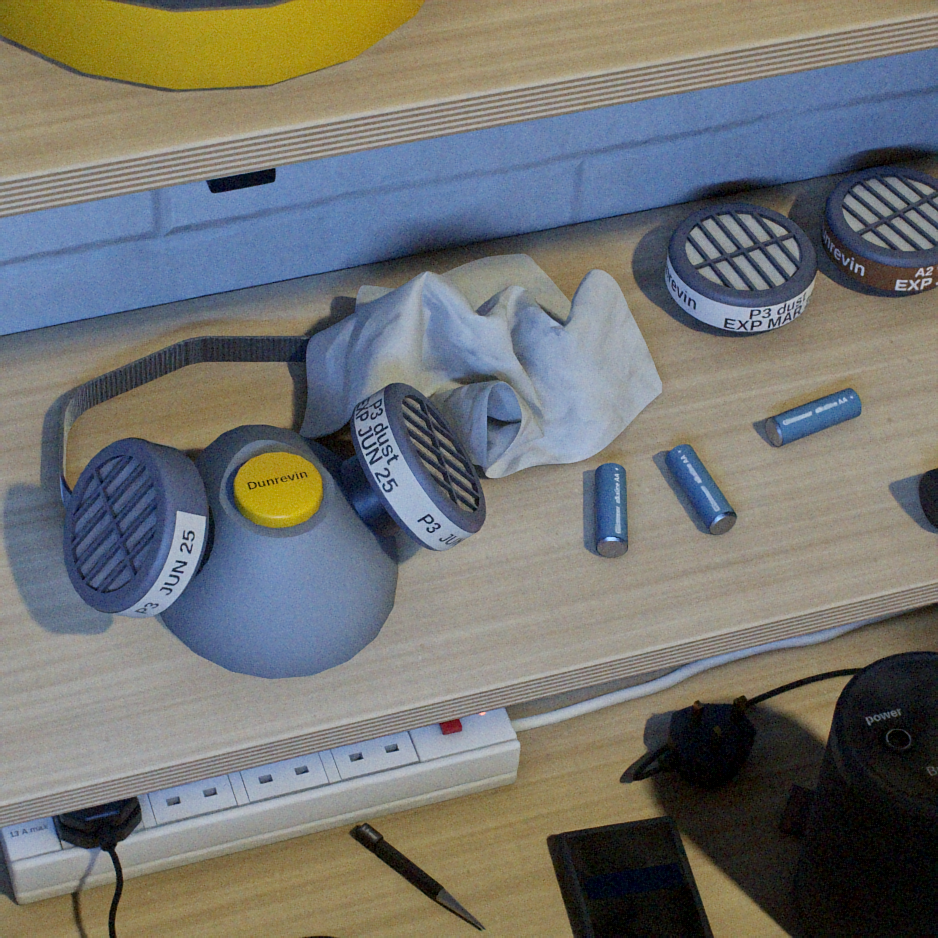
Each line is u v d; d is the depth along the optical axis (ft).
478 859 5.201
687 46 3.150
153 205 4.265
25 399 4.252
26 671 3.878
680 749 5.299
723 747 5.307
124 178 2.987
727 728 5.340
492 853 5.212
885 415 4.326
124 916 5.069
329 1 3.008
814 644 5.616
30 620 3.944
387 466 3.801
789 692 5.524
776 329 4.451
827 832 4.860
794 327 4.456
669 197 4.643
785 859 5.237
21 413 4.231
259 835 5.164
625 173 4.566
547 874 5.185
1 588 3.983
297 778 5.149
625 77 3.130
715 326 4.398
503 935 5.084
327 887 5.138
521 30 3.155
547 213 4.572
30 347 4.333
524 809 5.288
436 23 3.156
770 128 4.605
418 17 3.162
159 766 3.777
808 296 4.421
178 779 3.811
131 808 5.003
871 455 4.263
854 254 4.461
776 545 4.121
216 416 4.248
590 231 4.594
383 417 3.824
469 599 4.015
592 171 4.537
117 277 4.349
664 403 4.319
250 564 3.809
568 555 4.085
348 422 4.254
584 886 5.118
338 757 5.189
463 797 5.300
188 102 3.034
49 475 4.143
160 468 3.730
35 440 4.192
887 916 4.864
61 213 4.213
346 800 5.169
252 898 5.112
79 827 4.972
